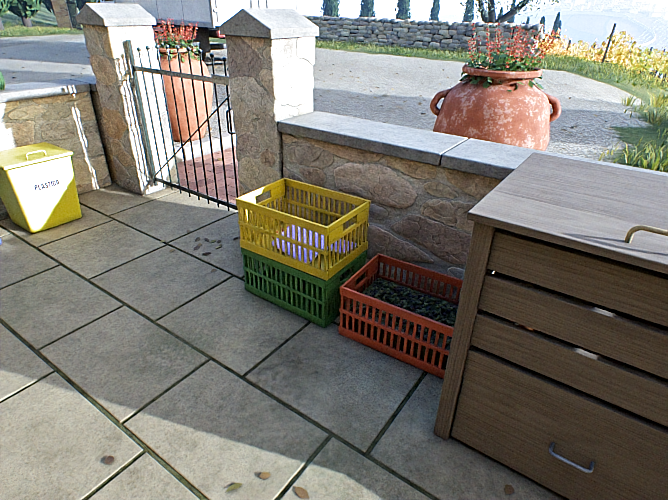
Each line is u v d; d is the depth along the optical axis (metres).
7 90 2.730
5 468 1.334
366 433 1.470
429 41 14.650
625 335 0.990
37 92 2.794
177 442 1.425
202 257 2.460
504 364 1.213
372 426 1.495
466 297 1.183
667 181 1.282
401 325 1.693
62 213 2.758
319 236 1.742
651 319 0.945
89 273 2.290
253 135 2.307
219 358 1.766
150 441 1.426
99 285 2.198
